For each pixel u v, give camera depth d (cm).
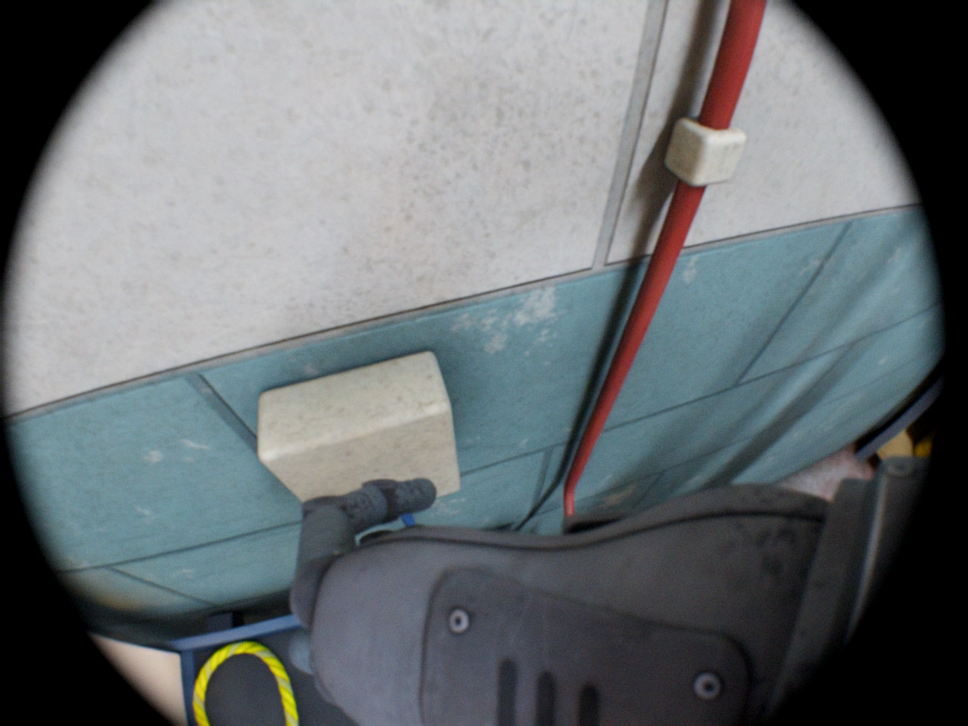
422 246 18.6
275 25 10.9
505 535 6.5
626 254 23.0
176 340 18.2
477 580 5.6
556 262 21.8
